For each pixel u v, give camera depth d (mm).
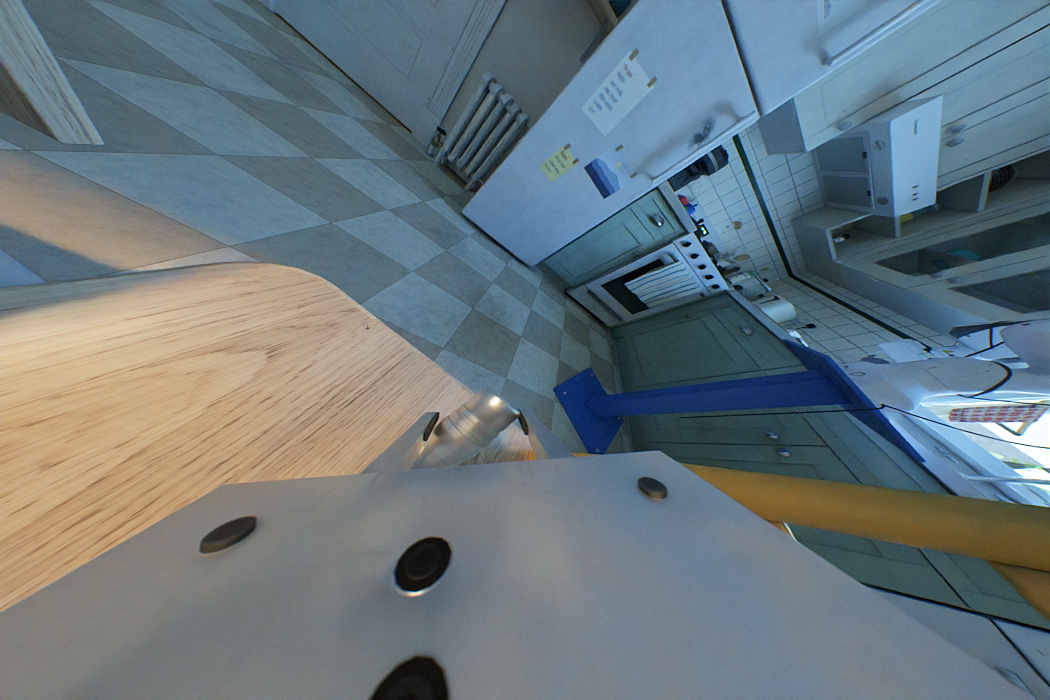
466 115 1244
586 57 1102
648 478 54
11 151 385
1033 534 93
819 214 1390
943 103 879
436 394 220
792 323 1556
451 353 761
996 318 867
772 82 721
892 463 660
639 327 1761
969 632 463
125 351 120
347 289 642
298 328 175
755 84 732
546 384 1010
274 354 158
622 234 1287
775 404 699
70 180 411
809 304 1575
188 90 644
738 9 630
